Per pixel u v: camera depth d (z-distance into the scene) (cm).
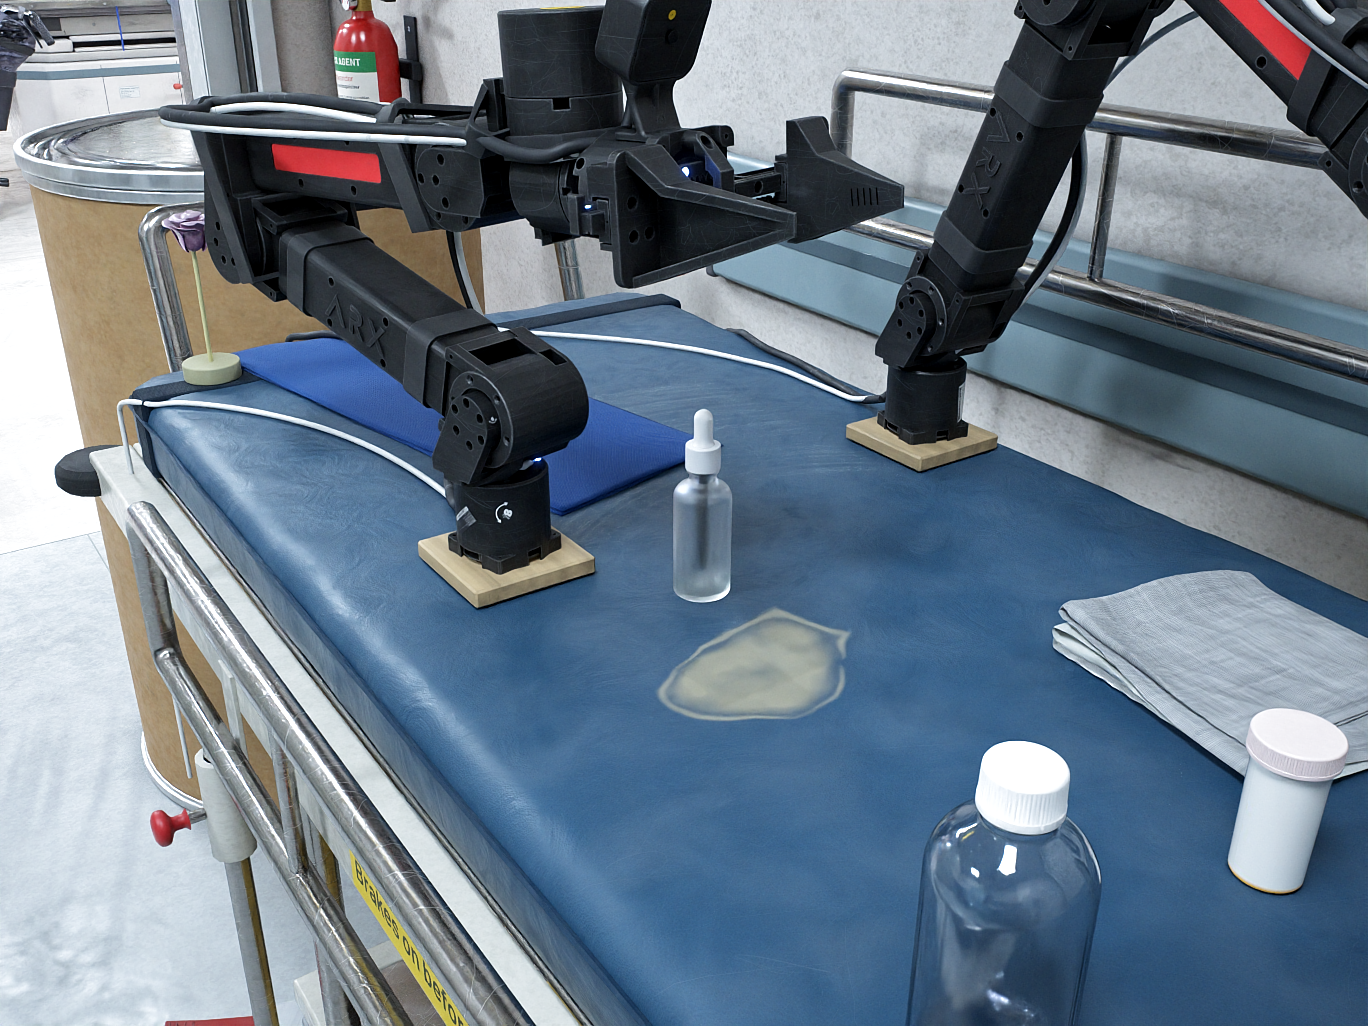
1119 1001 51.8
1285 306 97.7
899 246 118.2
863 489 96.8
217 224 89.7
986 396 128.7
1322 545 102.3
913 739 68.0
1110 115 95.9
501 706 70.6
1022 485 97.6
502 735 68.2
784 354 123.7
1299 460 99.8
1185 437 107.9
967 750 67.1
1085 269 112.3
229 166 86.1
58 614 234.7
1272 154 86.2
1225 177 101.7
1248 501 106.9
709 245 57.8
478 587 80.0
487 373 76.0
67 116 562.5
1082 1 76.6
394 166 74.5
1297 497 103.1
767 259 149.2
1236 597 79.1
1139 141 107.3
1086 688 72.4
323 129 67.1
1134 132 94.6
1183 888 57.8
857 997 51.9
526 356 78.8
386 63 213.6
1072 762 66.2
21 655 222.0
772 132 146.5
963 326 95.5
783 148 145.6
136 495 114.3
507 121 67.6
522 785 64.4
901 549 87.9
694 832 61.1
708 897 57.1
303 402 113.1
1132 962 53.7
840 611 80.2
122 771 192.6
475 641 76.9
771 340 156.0
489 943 65.4
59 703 208.8
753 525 91.2
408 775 73.0
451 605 80.8
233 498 96.7
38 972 156.5
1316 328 96.1
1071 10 77.0
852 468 100.4
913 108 127.6
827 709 70.4
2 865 173.8
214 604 81.5
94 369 158.7
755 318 157.6
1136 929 55.4
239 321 150.6
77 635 228.1
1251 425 102.5
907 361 98.0
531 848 61.2
